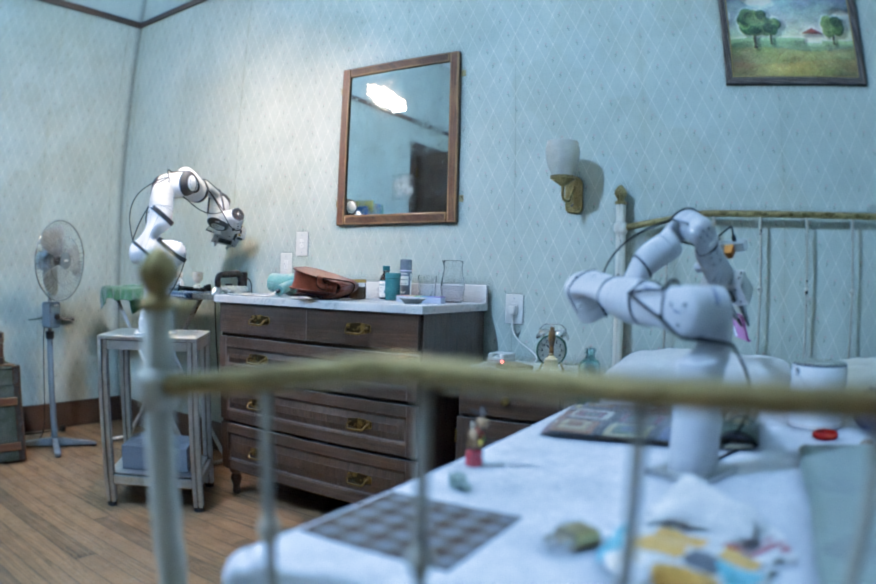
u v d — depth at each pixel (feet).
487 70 8.907
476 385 1.633
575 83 8.282
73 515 7.408
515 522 3.003
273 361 8.587
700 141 7.493
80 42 11.776
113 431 12.093
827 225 6.723
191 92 12.028
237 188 11.278
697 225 4.861
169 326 2.300
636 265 4.960
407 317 7.556
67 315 12.052
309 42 10.515
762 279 7.136
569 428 4.781
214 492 9.161
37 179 11.262
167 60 12.498
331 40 10.280
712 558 2.208
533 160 8.586
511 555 2.605
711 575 2.110
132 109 13.079
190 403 8.222
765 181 7.101
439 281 9.275
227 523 7.971
